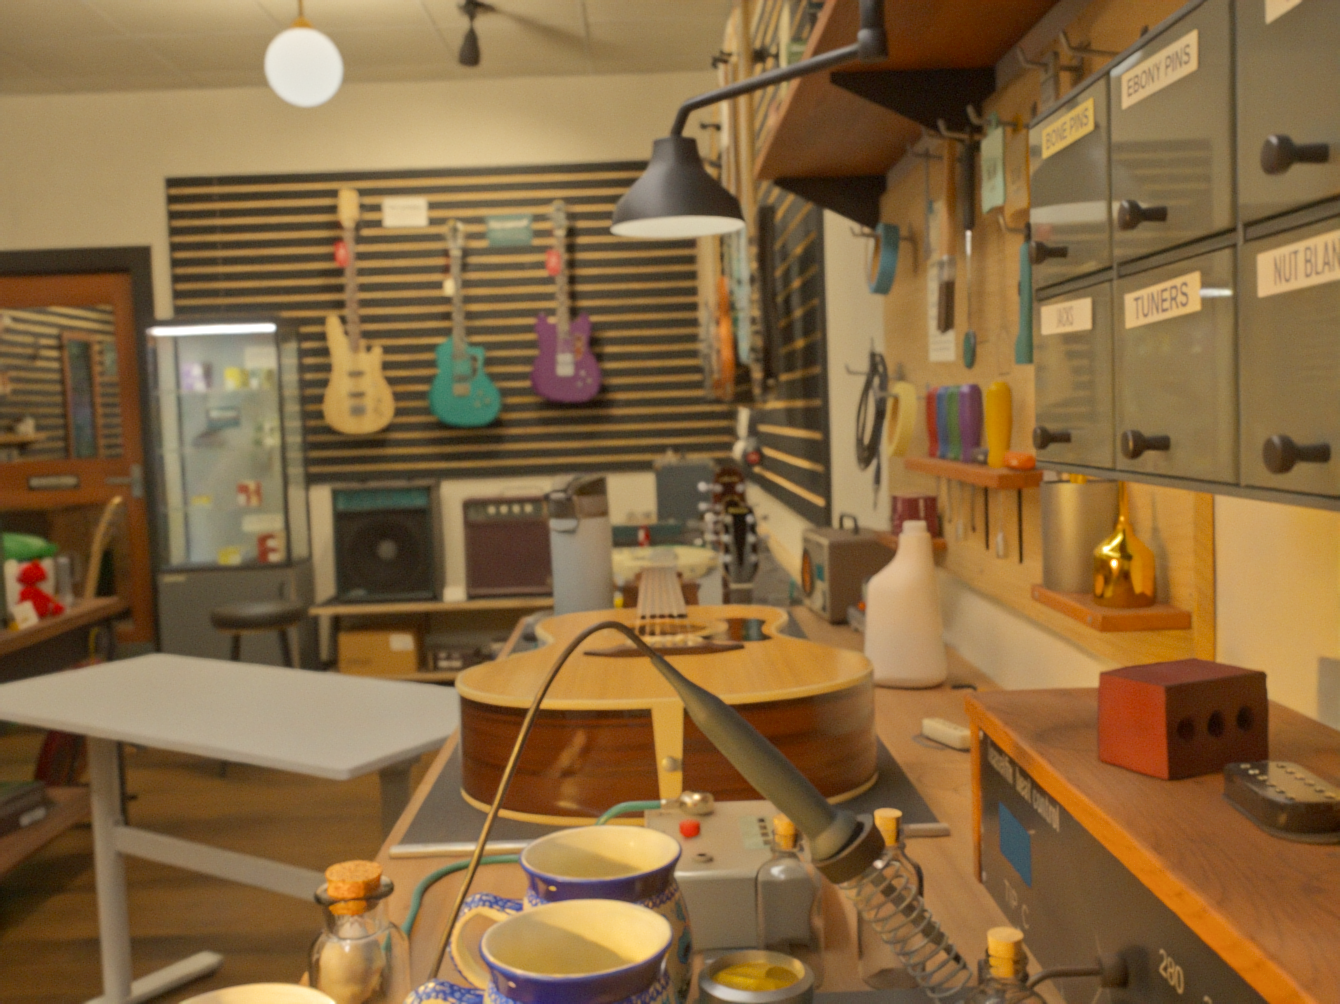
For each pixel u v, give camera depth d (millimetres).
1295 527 839
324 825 4125
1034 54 1348
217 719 2393
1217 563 957
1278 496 530
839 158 2019
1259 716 722
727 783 1065
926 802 1119
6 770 4952
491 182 6348
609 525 1719
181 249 6351
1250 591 906
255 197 6339
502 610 6501
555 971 655
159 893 3576
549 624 1450
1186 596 976
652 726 1059
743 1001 668
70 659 3662
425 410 6414
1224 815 639
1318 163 481
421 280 6374
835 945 830
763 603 3089
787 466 3742
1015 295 1394
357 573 6074
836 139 1873
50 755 4149
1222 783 691
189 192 6334
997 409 1369
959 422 1501
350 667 6117
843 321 2710
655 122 6357
